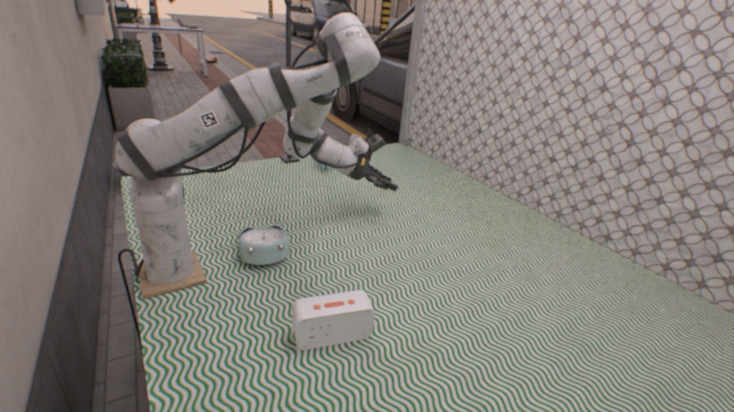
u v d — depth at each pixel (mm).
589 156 1102
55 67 1783
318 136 1014
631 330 810
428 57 1590
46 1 1838
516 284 920
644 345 774
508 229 1159
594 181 1102
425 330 763
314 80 699
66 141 1742
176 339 694
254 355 677
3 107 1048
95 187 2197
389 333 748
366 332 724
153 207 723
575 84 1099
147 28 6013
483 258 1008
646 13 925
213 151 3594
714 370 729
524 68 1227
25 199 1093
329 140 1016
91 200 2004
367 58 708
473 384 660
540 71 1183
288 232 1045
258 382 630
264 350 688
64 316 1203
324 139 1004
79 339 1324
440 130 1607
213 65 7913
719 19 816
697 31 850
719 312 886
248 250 851
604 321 828
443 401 626
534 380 677
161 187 743
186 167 783
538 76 1191
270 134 4180
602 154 1070
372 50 707
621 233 1064
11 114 1100
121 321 1686
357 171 1064
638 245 1033
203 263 896
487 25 1317
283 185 1307
